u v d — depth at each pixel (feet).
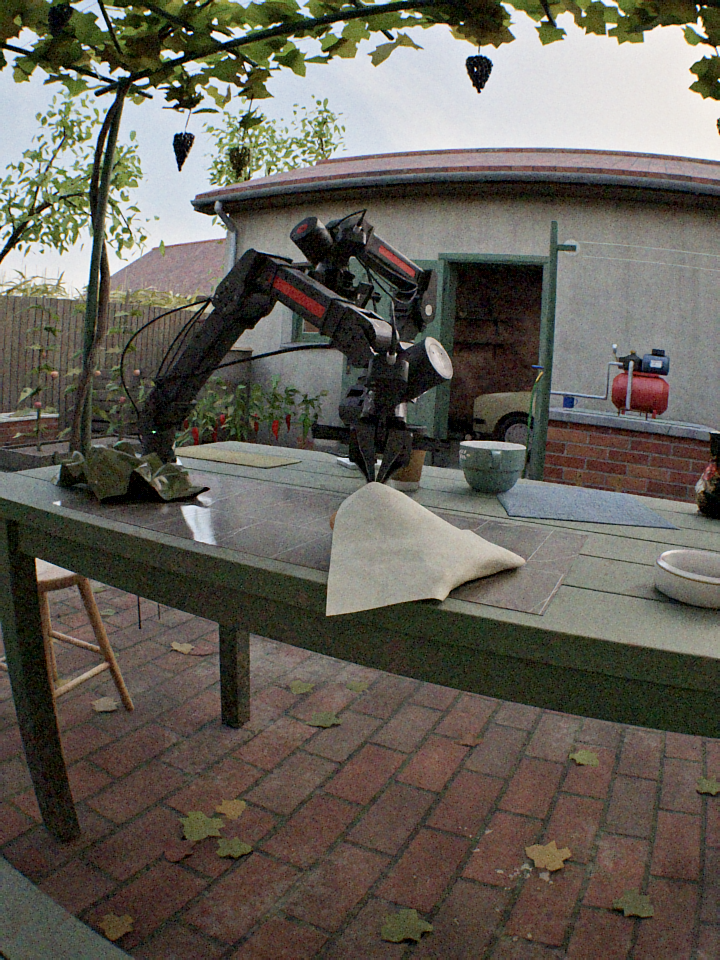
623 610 1.797
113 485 2.841
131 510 2.648
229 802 4.199
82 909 2.858
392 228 18.182
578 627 1.661
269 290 3.018
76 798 3.937
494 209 16.717
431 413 18.272
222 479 3.500
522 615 1.744
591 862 3.609
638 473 11.610
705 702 1.659
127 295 18.924
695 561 2.095
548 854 3.722
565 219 15.869
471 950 2.874
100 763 4.441
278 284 2.995
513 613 1.757
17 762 4.193
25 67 6.661
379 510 2.189
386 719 5.636
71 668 5.935
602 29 5.476
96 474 2.817
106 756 4.553
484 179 15.518
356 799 4.402
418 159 20.981
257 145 36.239
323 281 3.399
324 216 19.111
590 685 1.826
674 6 4.379
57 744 3.400
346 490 3.419
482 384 31.278
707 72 4.643
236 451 4.651
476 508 3.165
